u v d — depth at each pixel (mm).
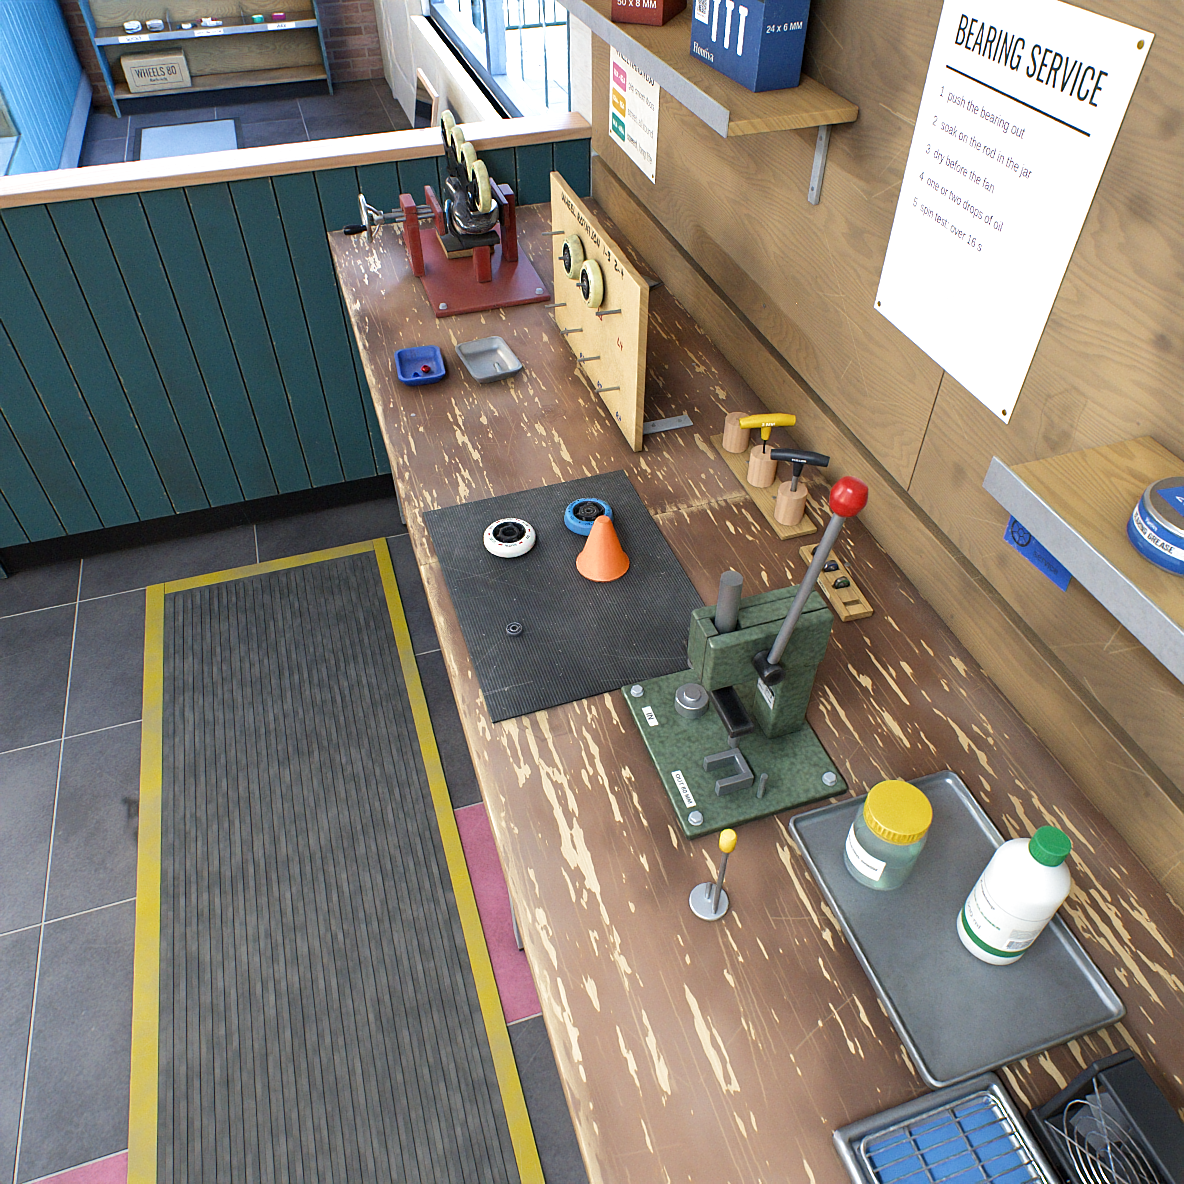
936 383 1178
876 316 1273
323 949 1869
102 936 1897
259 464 2684
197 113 5598
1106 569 733
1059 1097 784
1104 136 855
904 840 922
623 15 1507
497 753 1129
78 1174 1593
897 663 1228
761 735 1128
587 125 2306
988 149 999
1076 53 865
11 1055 1733
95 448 2495
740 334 1701
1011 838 1040
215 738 2248
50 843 2053
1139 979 926
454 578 1346
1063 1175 798
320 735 2252
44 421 2402
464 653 1246
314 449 2707
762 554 1384
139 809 2107
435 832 2058
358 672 2396
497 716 1165
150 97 5547
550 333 1863
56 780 2170
